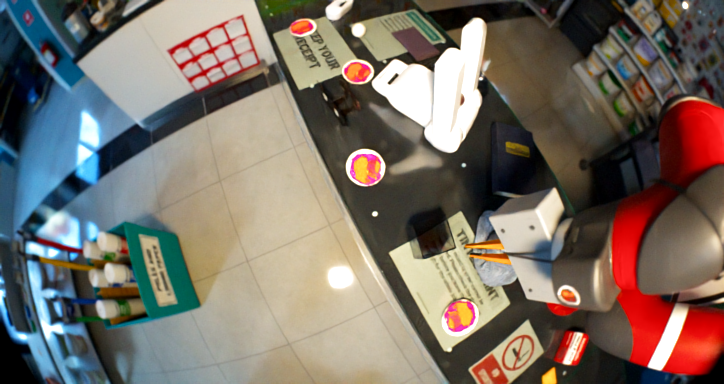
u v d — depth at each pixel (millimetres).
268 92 1894
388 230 568
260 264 1380
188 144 1650
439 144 612
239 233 1443
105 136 1573
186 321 1123
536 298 232
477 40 476
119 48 996
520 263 245
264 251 1417
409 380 1130
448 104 483
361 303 1344
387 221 577
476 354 445
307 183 1628
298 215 1536
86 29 739
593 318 225
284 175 1634
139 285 748
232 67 1763
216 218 1460
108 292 712
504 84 2165
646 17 1236
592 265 121
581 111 2182
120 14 887
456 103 490
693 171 66
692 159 71
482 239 541
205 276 1289
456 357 443
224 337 1133
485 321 484
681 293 118
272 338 1186
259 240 1442
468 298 509
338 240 1496
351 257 1459
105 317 535
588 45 2448
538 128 1997
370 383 1110
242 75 1934
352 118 681
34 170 1163
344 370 1142
